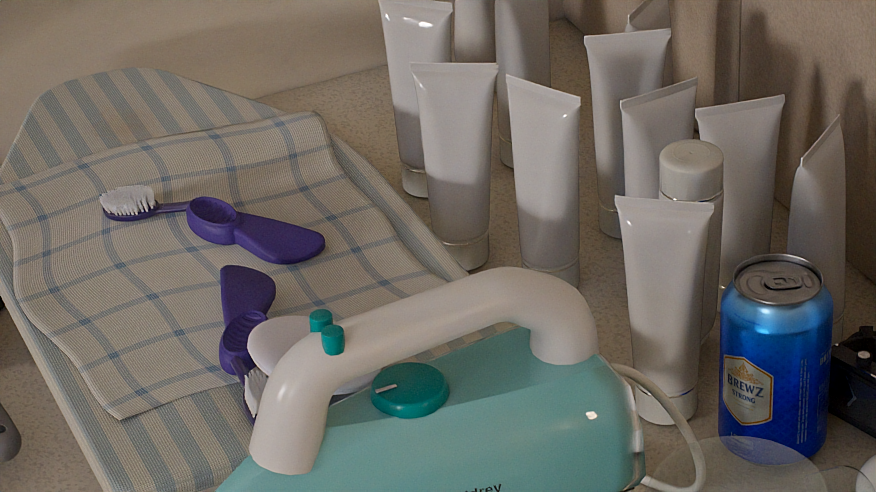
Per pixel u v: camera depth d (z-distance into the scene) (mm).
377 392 1156
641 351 1352
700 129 1403
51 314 1368
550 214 1461
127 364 1319
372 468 1145
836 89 1469
